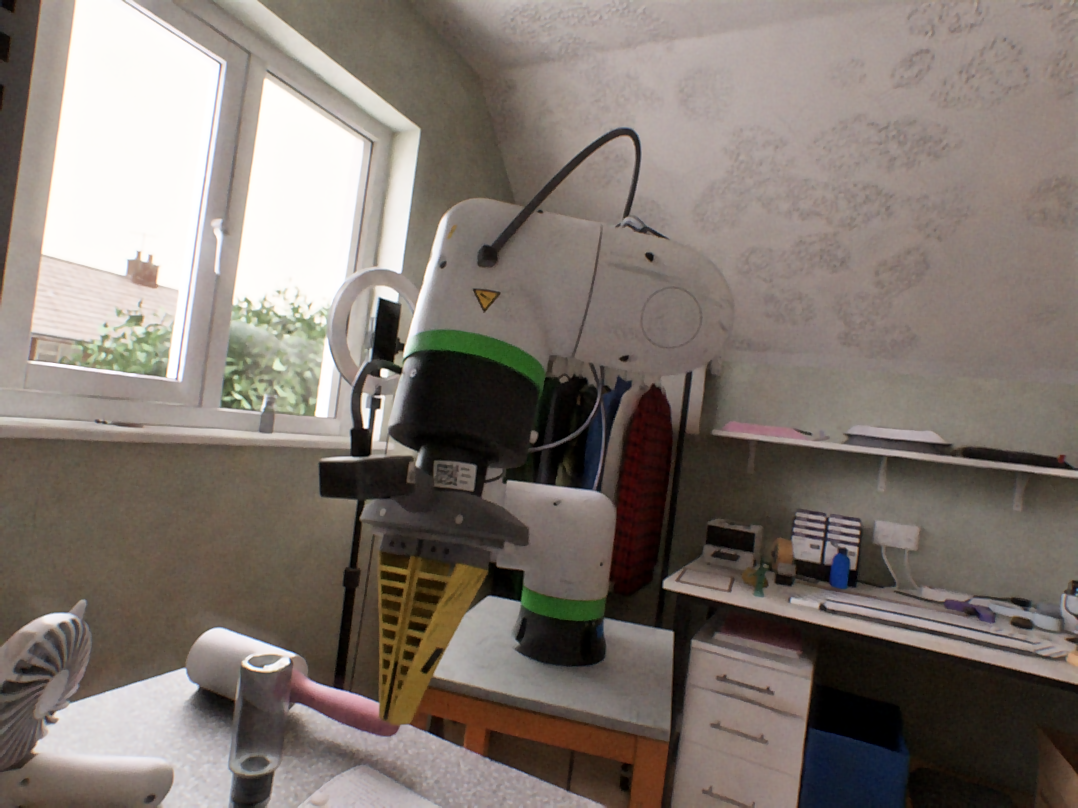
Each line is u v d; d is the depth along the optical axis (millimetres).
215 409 1533
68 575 1164
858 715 2074
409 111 1885
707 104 1953
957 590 2176
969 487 2183
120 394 1331
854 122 1825
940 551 2207
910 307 2152
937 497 2224
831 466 2387
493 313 414
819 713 2128
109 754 458
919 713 2198
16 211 1135
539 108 2183
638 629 1136
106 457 1205
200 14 1396
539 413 2293
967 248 1944
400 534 435
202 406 1502
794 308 2335
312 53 1579
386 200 1977
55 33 1163
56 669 400
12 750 377
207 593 1433
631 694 842
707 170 2101
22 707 375
